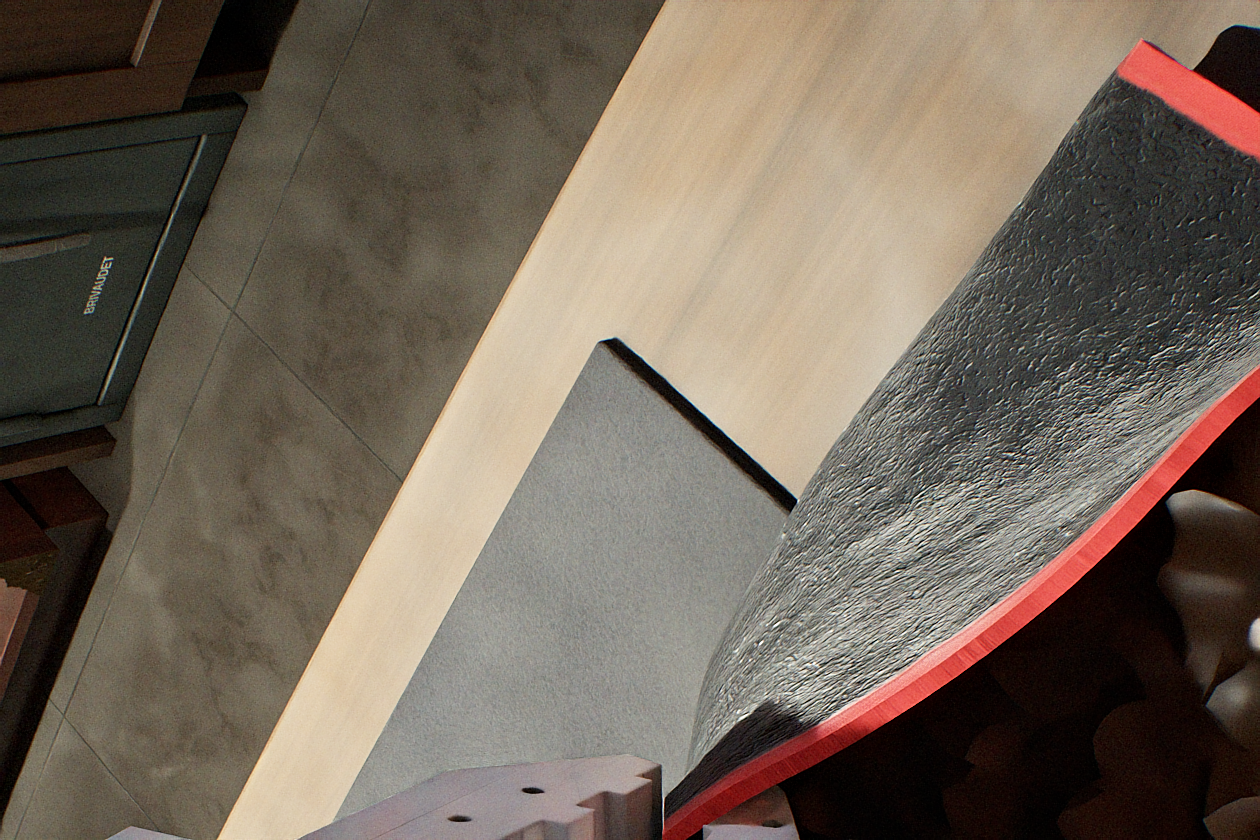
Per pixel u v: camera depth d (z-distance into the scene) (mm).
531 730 420
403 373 1876
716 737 256
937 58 310
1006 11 299
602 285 372
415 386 1871
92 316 2031
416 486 423
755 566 367
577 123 1640
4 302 1950
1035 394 273
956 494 267
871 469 286
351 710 462
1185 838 245
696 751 275
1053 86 298
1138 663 238
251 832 503
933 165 318
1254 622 228
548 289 381
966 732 259
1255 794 234
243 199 1941
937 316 296
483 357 398
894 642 236
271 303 1965
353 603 449
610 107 357
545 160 1677
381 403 1909
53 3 1644
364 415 1930
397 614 441
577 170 367
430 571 429
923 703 263
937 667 222
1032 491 256
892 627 240
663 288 363
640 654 393
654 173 355
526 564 405
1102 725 244
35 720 2502
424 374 1858
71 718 2446
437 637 429
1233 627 230
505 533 406
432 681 435
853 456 293
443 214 1775
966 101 309
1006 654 250
